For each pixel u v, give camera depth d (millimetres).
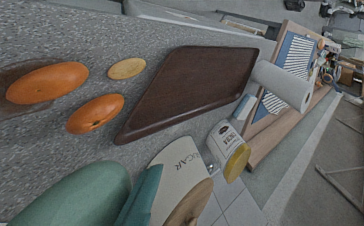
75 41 200
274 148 602
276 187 453
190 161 290
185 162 286
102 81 225
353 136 850
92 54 214
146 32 263
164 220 217
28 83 151
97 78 221
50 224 55
